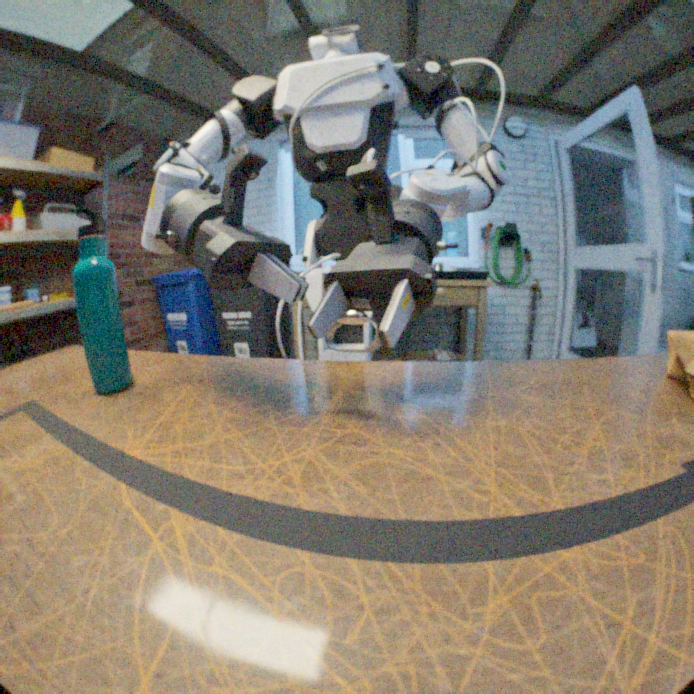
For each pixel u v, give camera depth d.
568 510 0.117
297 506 0.158
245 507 0.154
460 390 0.317
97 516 0.116
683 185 1.214
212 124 0.475
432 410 0.277
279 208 2.144
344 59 0.393
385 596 0.093
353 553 0.121
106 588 0.069
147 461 0.188
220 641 0.063
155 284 1.823
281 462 0.205
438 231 0.313
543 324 1.909
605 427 0.186
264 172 2.080
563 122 1.464
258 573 0.105
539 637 0.051
